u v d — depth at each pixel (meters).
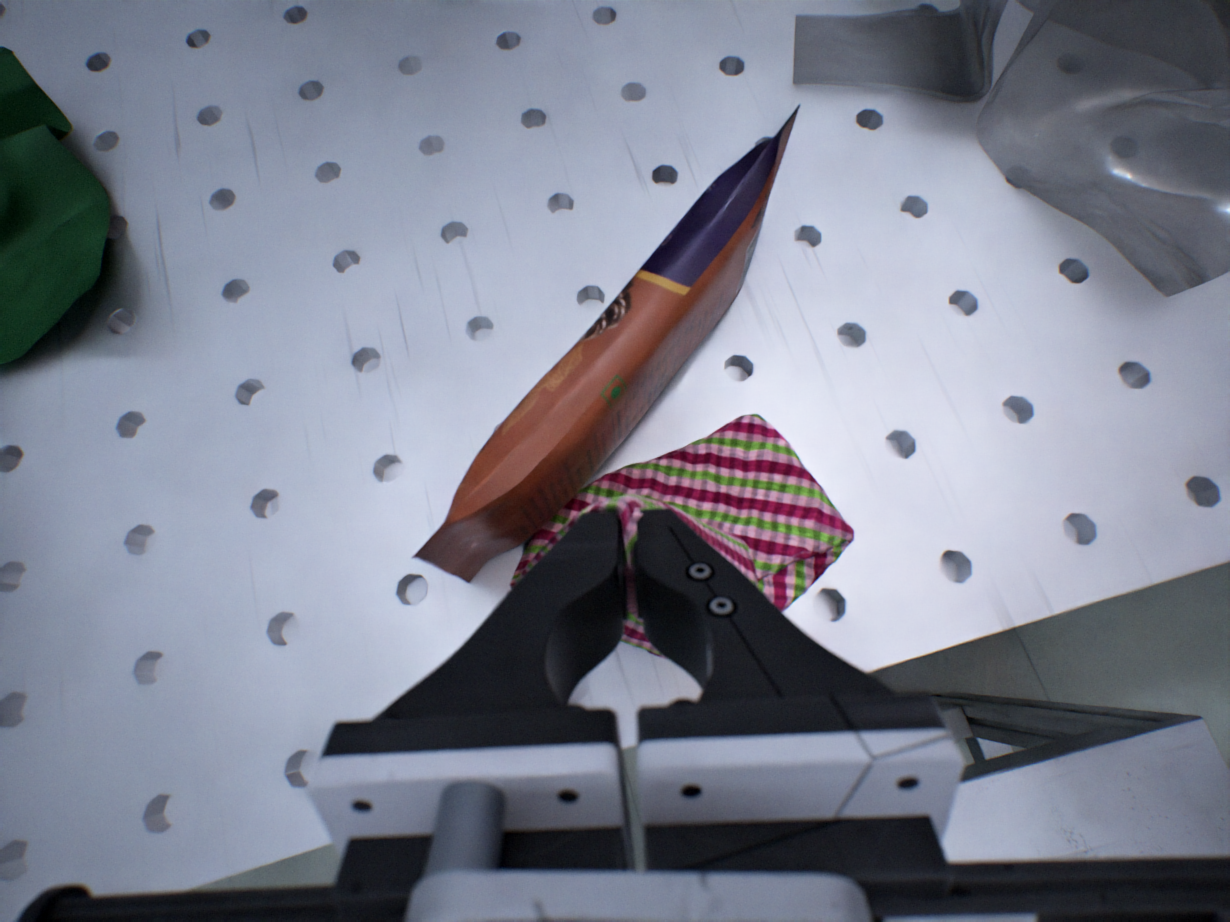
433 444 0.289
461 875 0.082
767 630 0.125
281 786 0.251
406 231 0.321
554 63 0.348
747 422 0.272
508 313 0.306
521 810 0.098
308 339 0.306
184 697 0.262
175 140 0.342
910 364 0.292
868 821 0.097
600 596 0.143
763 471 0.265
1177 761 0.537
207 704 0.261
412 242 0.319
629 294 0.227
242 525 0.281
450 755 0.097
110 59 0.364
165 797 0.260
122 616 0.272
